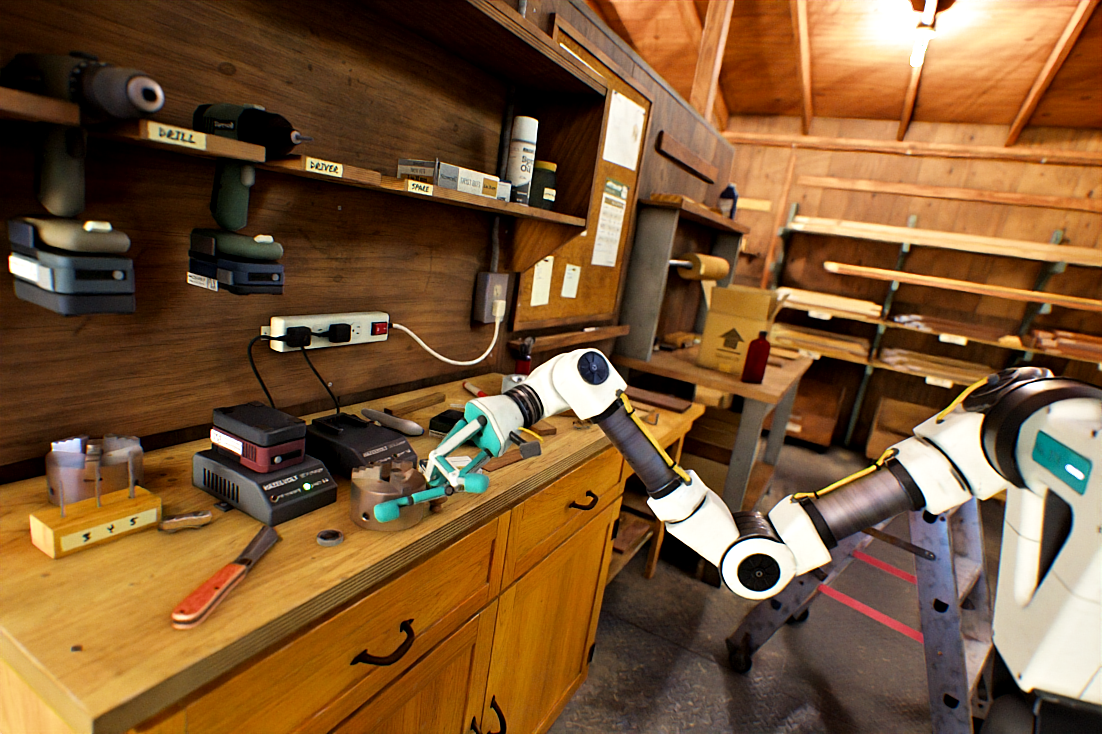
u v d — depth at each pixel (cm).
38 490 75.4
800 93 407.6
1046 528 62.4
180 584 62.0
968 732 154.9
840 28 353.5
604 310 230.4
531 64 122.0
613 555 211.6
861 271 430.2
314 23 95.3
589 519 138.6
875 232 435.5
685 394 371.0
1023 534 63.5
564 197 149.1
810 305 454.2
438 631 88.5
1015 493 66.3
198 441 96.6
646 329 243.8
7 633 52.3
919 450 76.2
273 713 63.4
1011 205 408.6
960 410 78.5
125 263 63.2
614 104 193.9
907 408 449.8
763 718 178.7
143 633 54.6
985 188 414.1
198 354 92.4
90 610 56.5
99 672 49.7
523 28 106.7
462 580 92.4
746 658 194.5
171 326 87.7
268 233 97.5
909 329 409.7
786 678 197.8
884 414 458.1
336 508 82.2
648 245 237.9
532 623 123.3
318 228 105.8
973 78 365.7
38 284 60.1
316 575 66.9
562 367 78.6
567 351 213.2
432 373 145.2
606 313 232.7
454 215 137.4
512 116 147.1
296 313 106.3
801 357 329.6
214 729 56.9
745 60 410.1
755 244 493.8
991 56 342.9
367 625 74.0
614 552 217.8
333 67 100.3
